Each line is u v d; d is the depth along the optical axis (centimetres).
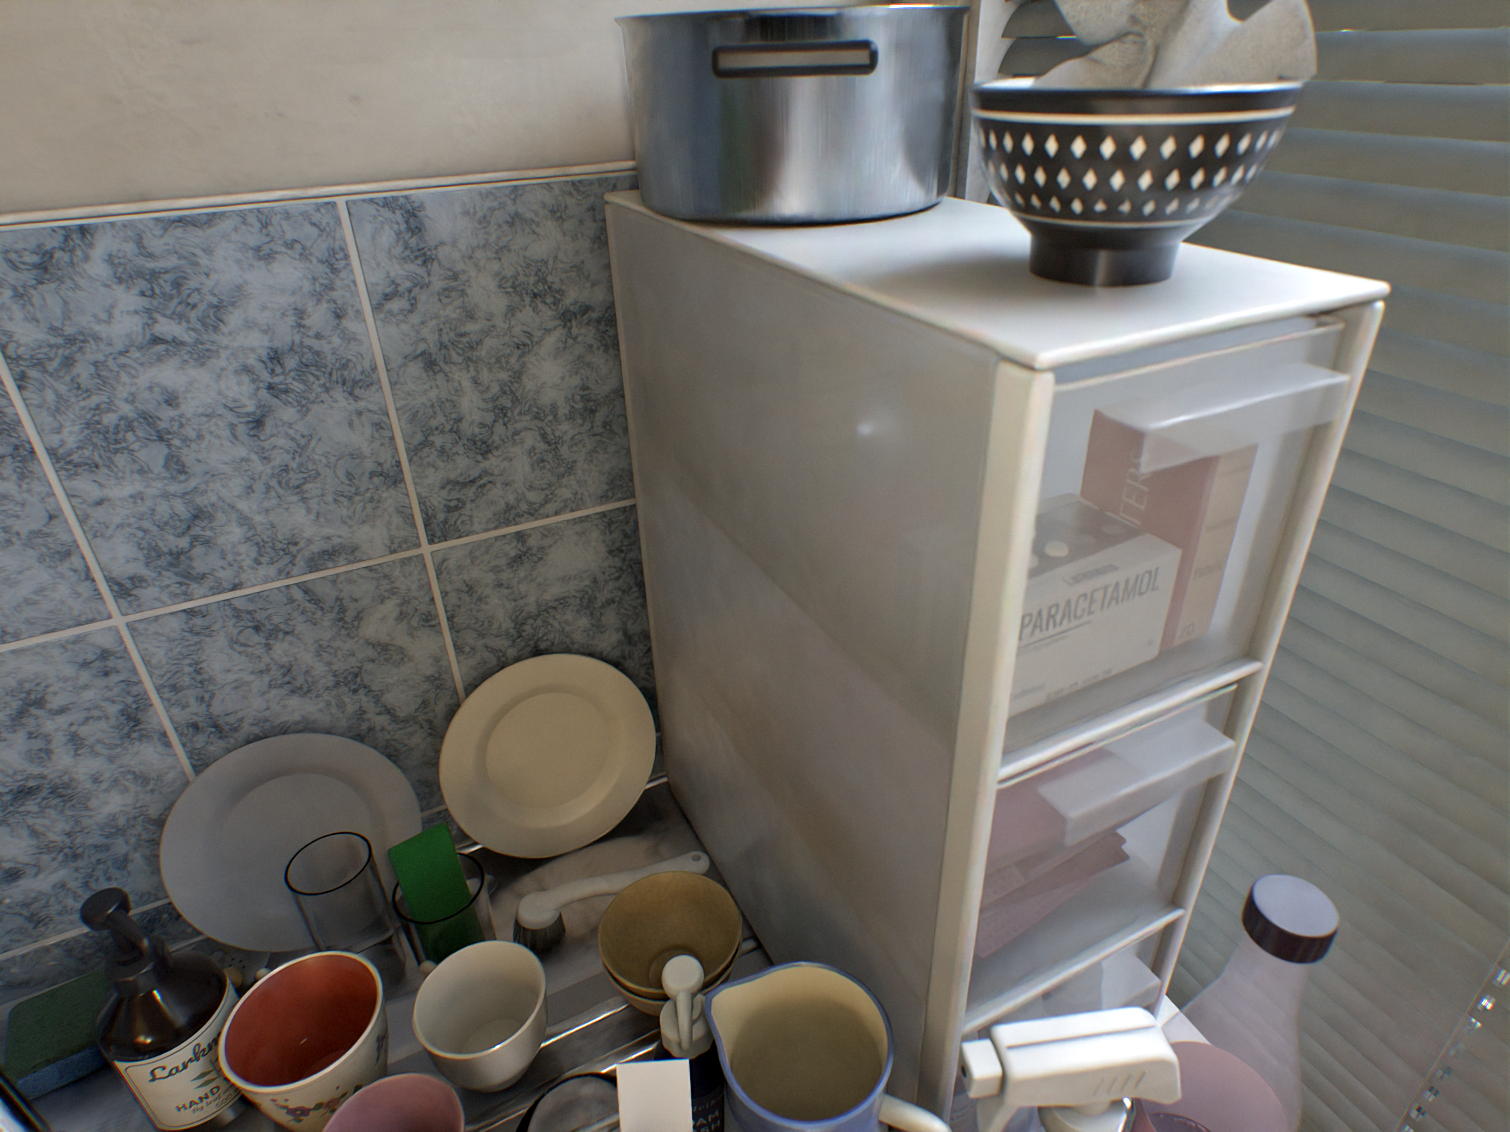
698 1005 53.9
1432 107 40.9
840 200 46.8
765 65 40.4
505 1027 65.8
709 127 45.8
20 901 66.0
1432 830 49.0
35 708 60.6
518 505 69.9
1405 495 46.0
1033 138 31.4
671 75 45.7
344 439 62.0
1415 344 44.3
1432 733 48.3
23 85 47.5
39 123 48.4
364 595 67.5
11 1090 54.7
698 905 69.8
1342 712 51.9
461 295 61.3
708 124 45.7
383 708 72.4
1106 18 34.5
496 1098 62.3
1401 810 50.4
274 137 53.4
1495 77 38.1
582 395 68.3
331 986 63.1
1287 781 57.3
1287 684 55.6
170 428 56.9
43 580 57.5
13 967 68.0
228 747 68.0
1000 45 63.0
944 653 40.3
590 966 70.7
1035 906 50.3
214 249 53.8
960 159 66.6
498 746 77.5
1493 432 41.7
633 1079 43.7
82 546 57.7
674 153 47.7
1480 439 42.1
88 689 61.6
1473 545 44.1
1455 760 47.1
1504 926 46.6
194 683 64.7
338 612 67.2
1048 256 35.6
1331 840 54.6
